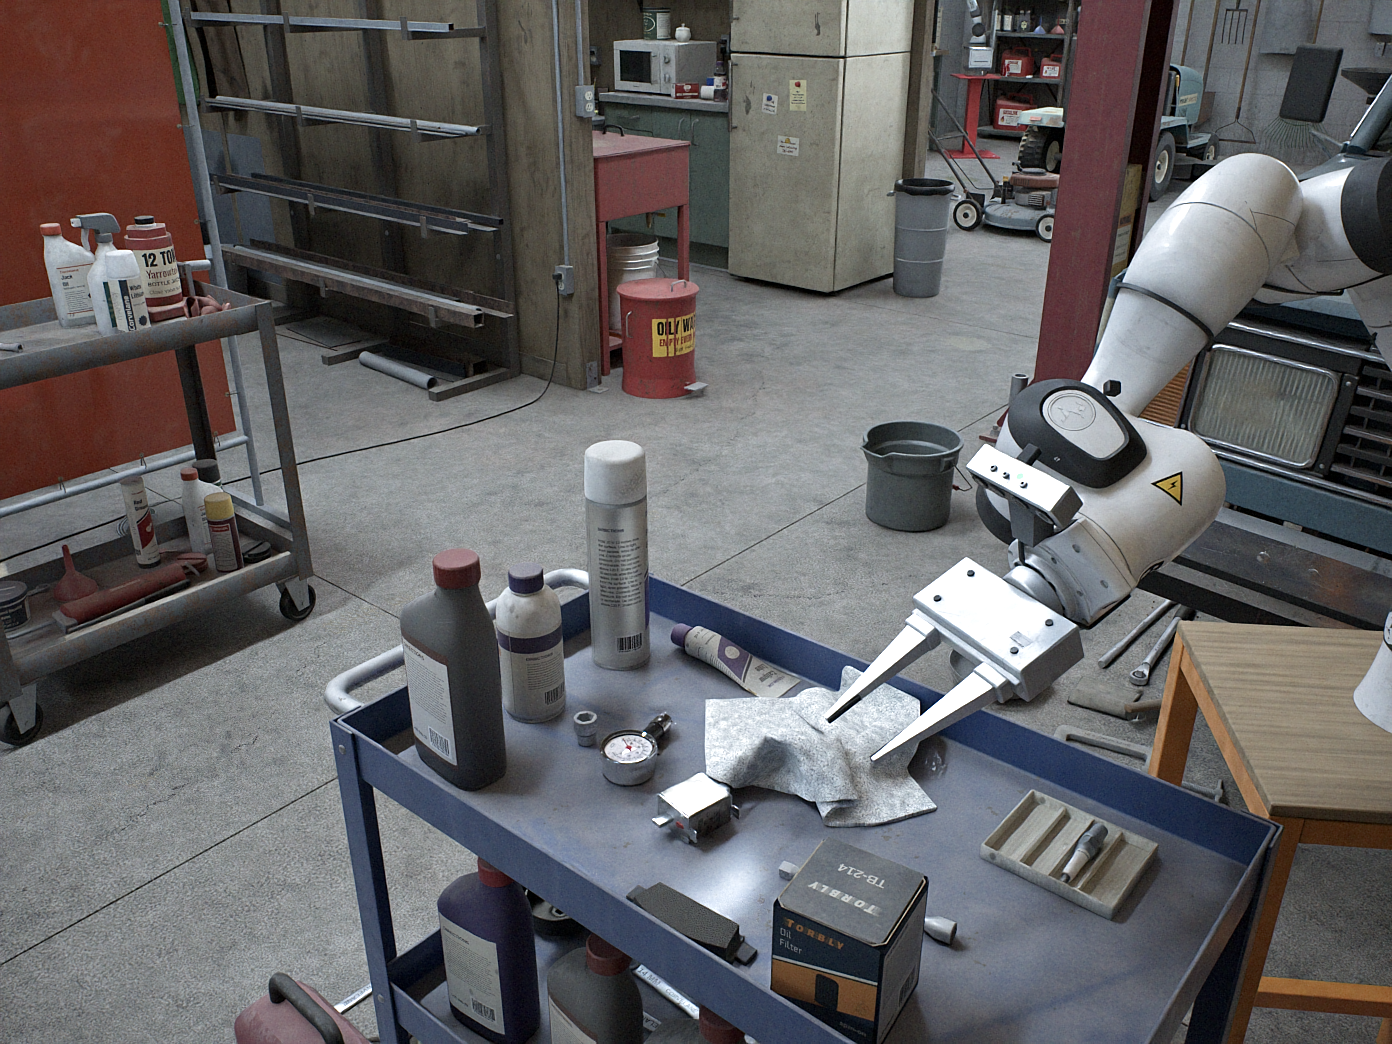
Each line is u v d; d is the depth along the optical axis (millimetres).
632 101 6506
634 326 4546
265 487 3833
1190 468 931
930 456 3412
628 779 1095
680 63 6413
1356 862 2236
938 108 12019
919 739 866
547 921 1335
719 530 3551
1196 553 2079
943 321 5678
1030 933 935
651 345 4552
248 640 2960
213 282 5701
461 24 4481
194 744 2562
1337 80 10033
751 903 963
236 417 4429
